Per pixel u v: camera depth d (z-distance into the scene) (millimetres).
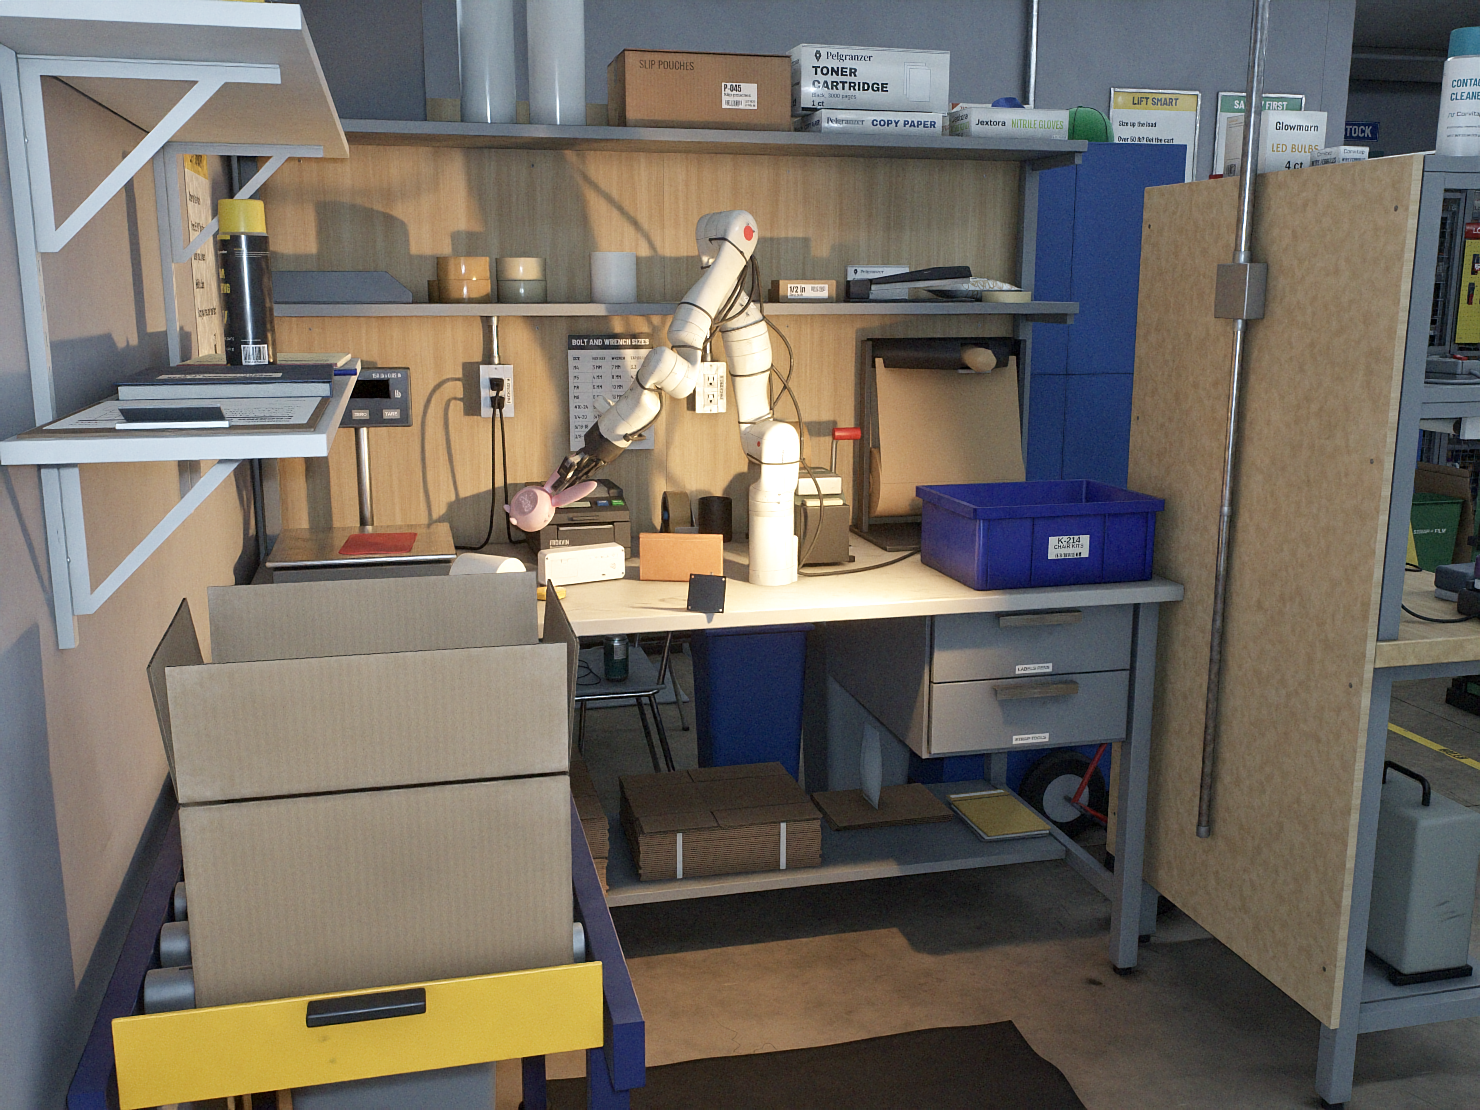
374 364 3097
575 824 1678
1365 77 10722
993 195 3374
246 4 1075
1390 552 2260
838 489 2975
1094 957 3081
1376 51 9350
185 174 2267
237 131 1835
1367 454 2249
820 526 2858
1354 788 2324
